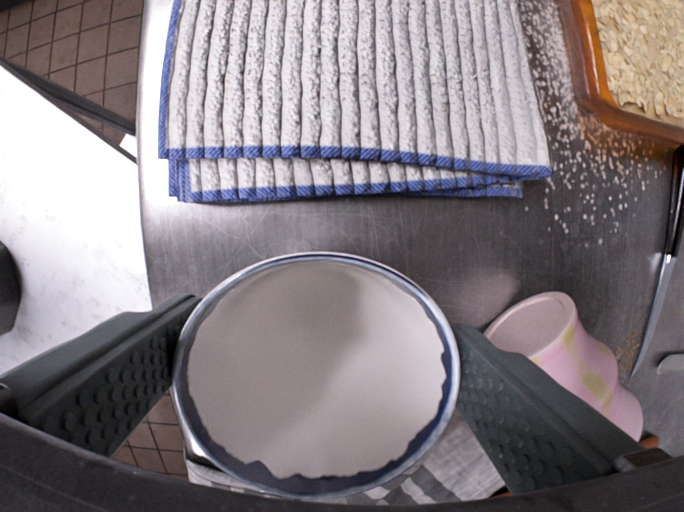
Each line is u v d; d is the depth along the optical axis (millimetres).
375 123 136
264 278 122
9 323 312
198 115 130
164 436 1139
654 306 182
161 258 159
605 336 185
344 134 135
